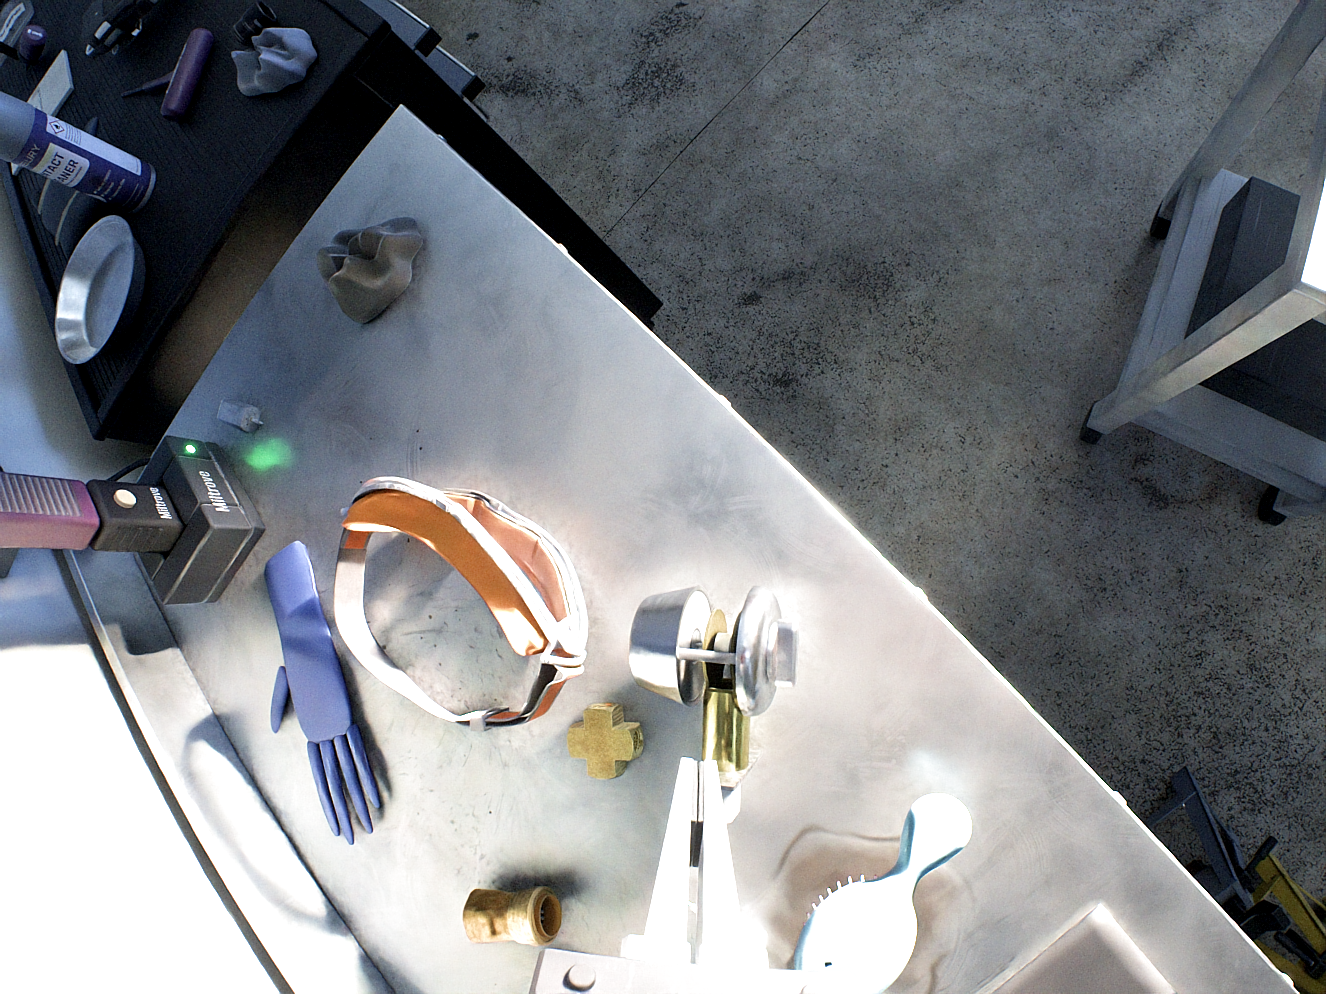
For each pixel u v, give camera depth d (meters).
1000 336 1.132
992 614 1.096
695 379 0.389
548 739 0.396
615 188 1.391
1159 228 1.012
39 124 0.463
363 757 0.426
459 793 0.411
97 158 0.520
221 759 0.460
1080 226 1.101
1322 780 0.886
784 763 0.353
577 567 0.400
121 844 0.372
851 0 1.270
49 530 0.356
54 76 0.698
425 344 0.450
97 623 0.460
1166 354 0.712
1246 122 0.710
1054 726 1.045
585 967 0.130
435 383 0.444
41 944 0.288
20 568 0.455
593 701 0.389
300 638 0.452
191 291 0.540
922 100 1.208
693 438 0.386
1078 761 0.307
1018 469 1.104
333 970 0.395
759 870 0.351
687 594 0.333
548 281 0.425
